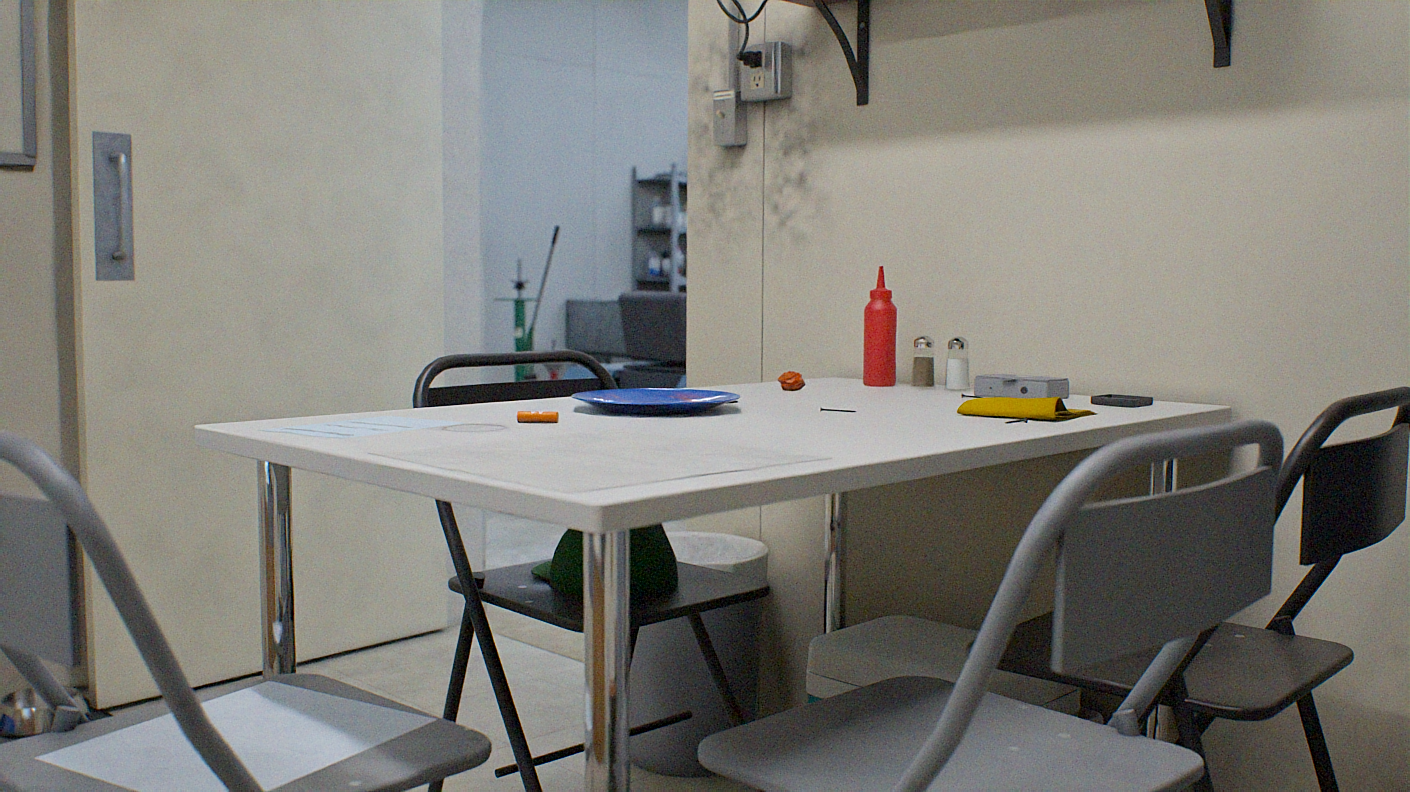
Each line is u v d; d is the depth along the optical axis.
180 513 2.796
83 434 2.640
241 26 2.835
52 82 2.716
